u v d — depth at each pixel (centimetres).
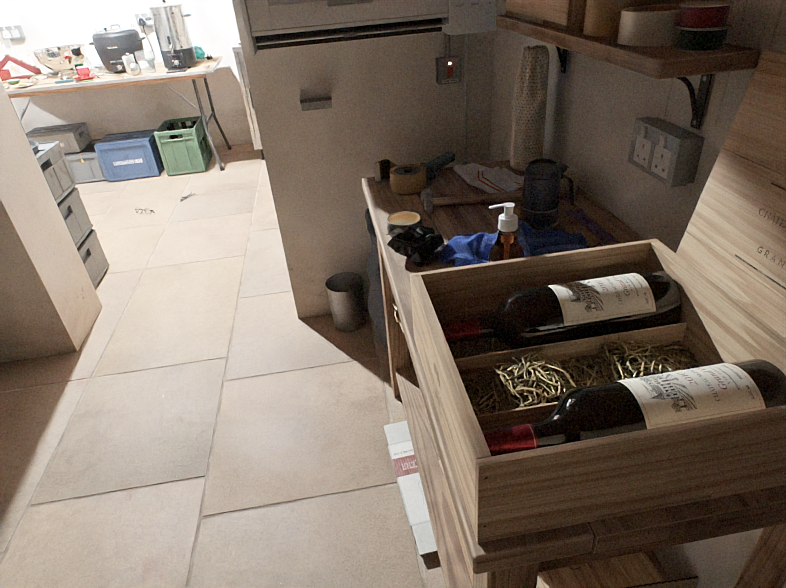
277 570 139.6
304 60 181.7
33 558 147.8
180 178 409.5
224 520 153.4
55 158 251.5
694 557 111.2
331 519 151.1
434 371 70.4
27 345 223.3
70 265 232.8
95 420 192.0
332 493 158.6
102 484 167.5
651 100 103.4
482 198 130.8
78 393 205.3
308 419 184.6
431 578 134.8
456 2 156.8
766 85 71.1
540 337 76.1
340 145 198.9
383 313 195.0
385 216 130.6
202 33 425.4
